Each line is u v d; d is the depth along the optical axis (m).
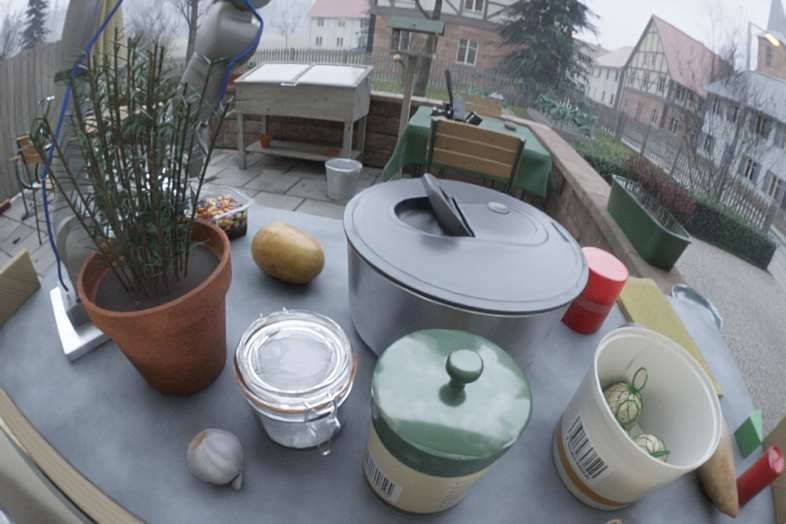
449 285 0.276
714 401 0.215
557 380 0.373
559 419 0.319
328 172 2.599
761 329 1.924
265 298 0.438
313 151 3.097
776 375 1.414
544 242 0.345
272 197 2.649
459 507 0.249
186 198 0.262
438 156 1.606
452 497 0.211
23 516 0.144
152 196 0.220
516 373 0.215
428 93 9.357
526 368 0.387
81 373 0.287
